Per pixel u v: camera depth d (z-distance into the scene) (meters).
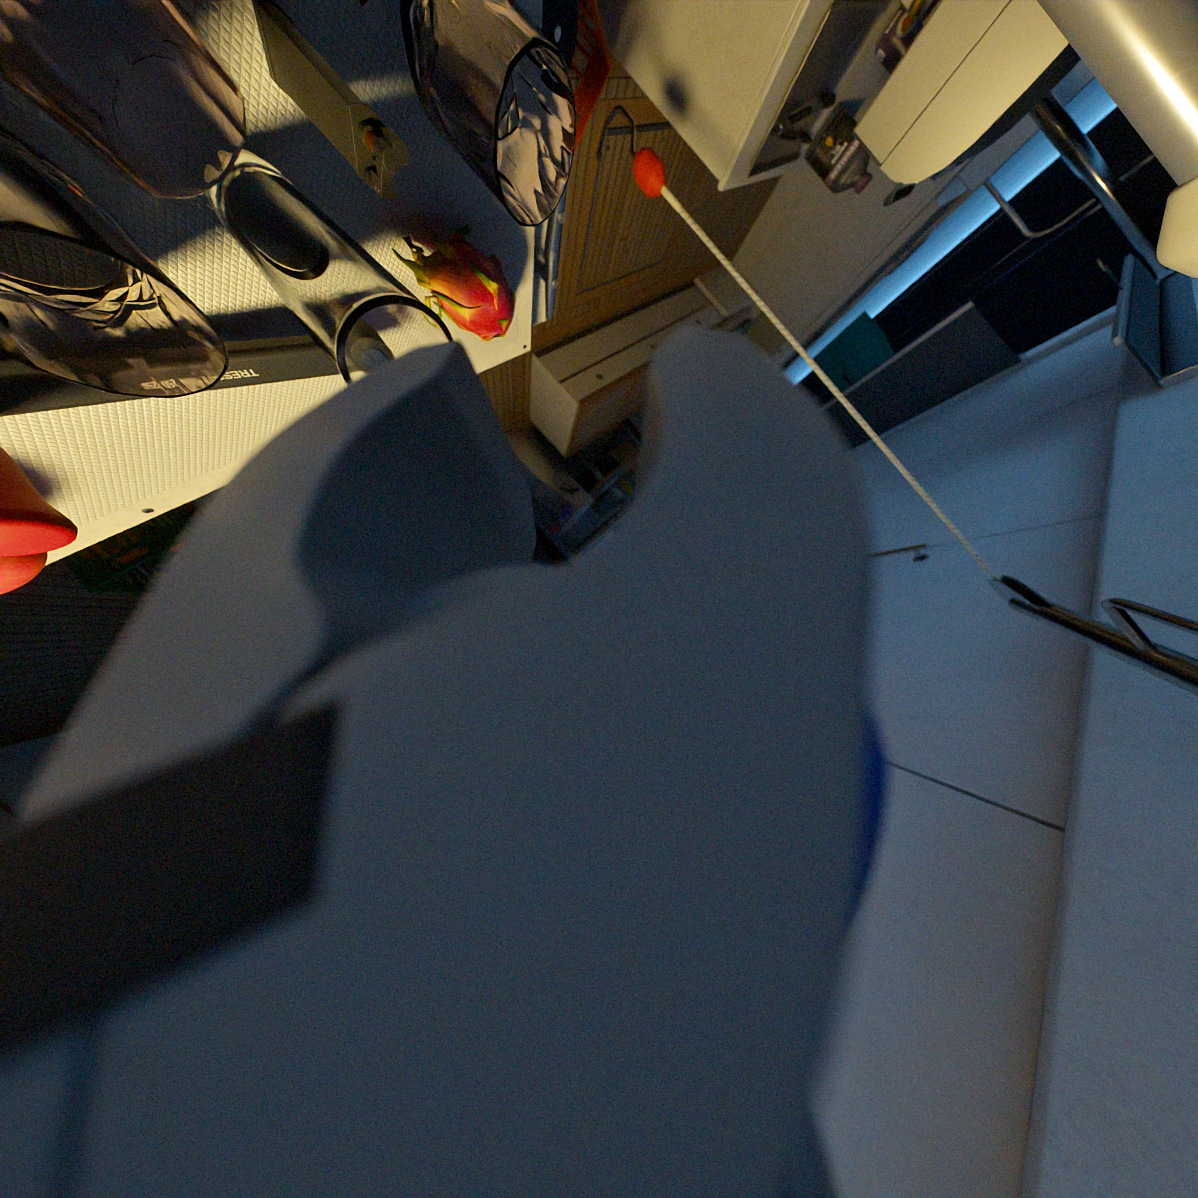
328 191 0.206
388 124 0.201
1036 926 0.405
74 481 0.233
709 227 1.757
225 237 0.192
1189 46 0.131
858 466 2.224
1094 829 0.411
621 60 0.741
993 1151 0.324
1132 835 0.389
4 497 0.153
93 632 1.130
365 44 0.173
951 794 0.558
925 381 1.992
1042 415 1.246
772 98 0.649
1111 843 0.395
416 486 0.051
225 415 0.266
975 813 0.520
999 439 1.312
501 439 0.087
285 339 0.231
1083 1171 0.279
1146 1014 0.310
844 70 0.728
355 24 0.166
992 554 0.893
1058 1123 0.299
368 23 0.168
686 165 1.298
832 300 2.052
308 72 0.148
